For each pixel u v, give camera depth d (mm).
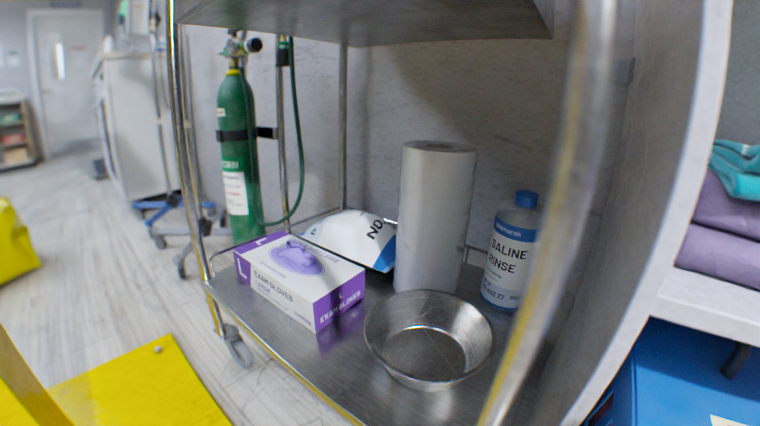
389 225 644
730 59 283
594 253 460
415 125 707
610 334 206
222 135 735
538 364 631
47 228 1198
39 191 1782
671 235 157
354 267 516
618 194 362
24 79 2551
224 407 520
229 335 604
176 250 1131
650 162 221
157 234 1097
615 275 259
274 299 493
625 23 385
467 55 583
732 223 164
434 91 653
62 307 701
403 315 453
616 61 412
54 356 528
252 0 300
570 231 128
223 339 590
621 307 202
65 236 1141
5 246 711
